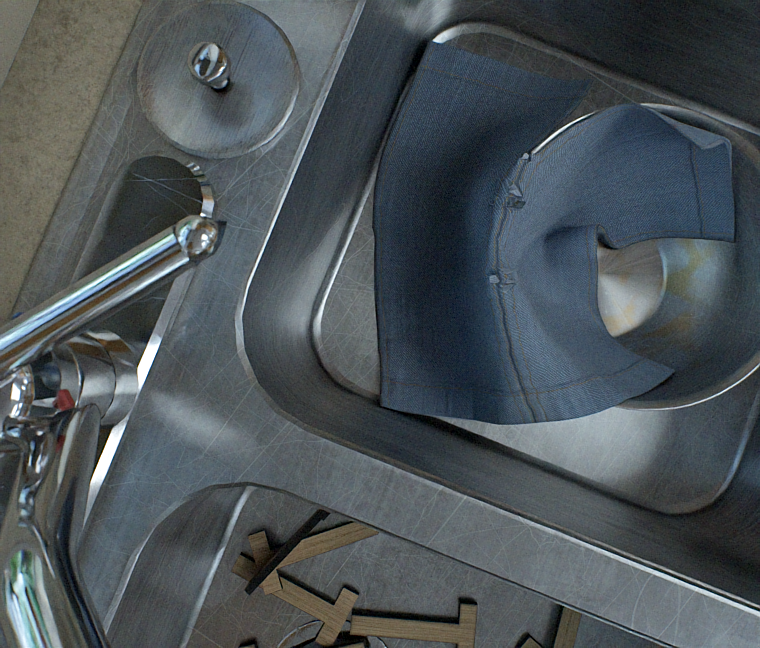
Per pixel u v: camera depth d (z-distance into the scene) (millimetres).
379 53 399
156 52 321
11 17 315
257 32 323
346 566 500
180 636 492
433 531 316
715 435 505
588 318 500
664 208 487
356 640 489
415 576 500
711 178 449
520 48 518
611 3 446
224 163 324
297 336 454
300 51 326
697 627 314
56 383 234
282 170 323
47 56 328
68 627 167
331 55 326
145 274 191
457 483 323
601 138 433
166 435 318
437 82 513
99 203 323
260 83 322
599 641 498
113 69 328
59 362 239
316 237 424
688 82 496
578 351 458
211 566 497
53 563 178
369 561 500
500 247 412
